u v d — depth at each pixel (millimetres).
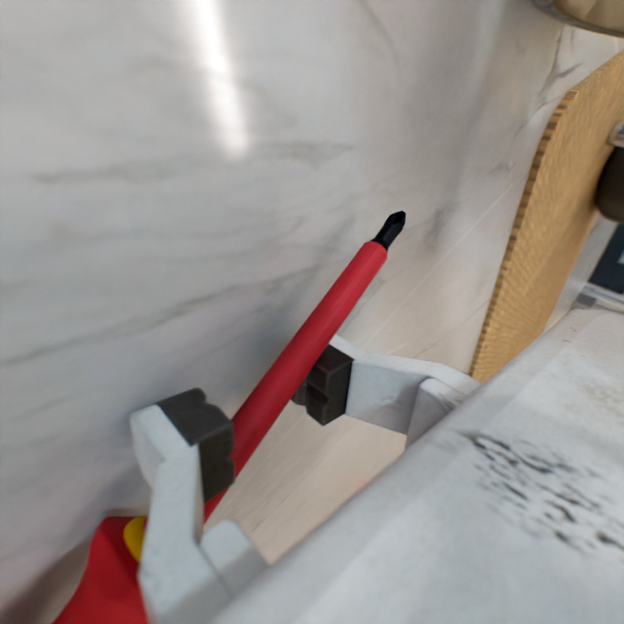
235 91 69
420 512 53
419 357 220
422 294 180
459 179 153
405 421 103
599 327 107
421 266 164
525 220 239
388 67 95
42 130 52
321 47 78
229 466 83
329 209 103
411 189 130
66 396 72
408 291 166
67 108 53
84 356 71
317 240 105
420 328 199
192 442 73
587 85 208
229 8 62
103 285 67
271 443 137
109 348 74
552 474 61
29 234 56
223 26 63
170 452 70
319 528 52
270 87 74
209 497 82
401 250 144
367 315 148
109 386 78
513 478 60
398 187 123
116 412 82
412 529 51
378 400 102
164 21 57
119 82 56
